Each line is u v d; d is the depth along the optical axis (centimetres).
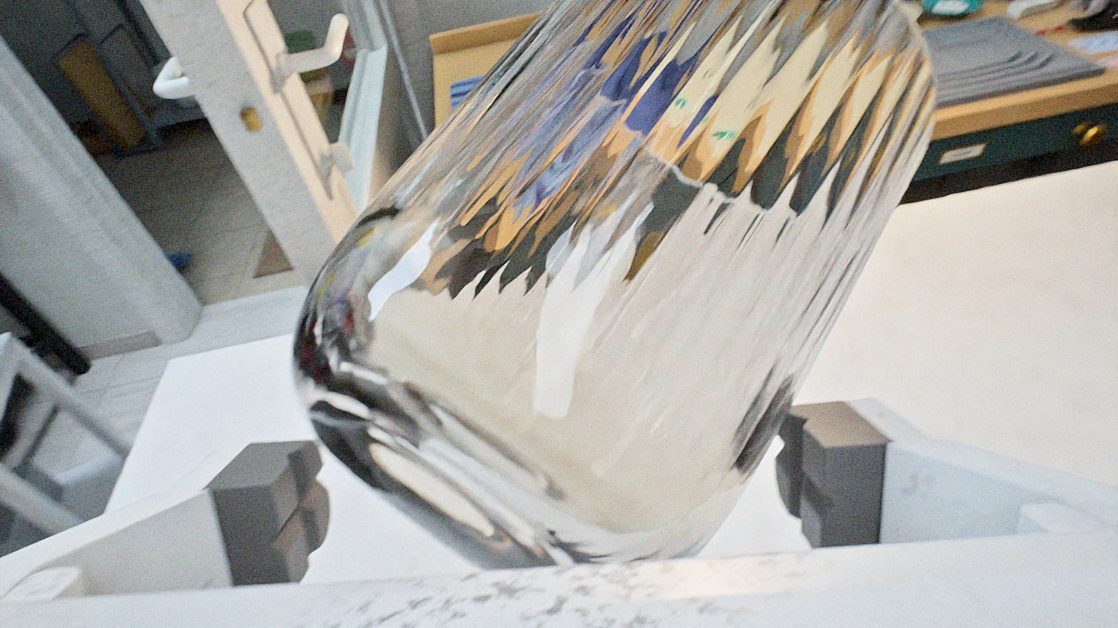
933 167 94.1
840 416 8.8
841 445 8.0
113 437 131.0
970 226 61.0
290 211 65.3
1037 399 46.3
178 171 282.4
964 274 56.5
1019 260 56.8
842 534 8.3
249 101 56.9
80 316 182.0
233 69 54.7
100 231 163.9
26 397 185.0
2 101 139.7
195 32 52.2
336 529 47.2
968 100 88.4
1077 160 170.9
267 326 192.2
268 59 58.5
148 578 7.4
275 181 62.7
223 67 54.5
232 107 57.0
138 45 309.4
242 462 8.8
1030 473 6.8
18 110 143.8
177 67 63.8
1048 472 6.8
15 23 294.7
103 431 129.0
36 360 116.1
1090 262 55.3
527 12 142.5
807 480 8.9
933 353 50.7
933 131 88.0
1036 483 6.6
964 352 50.4
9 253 164.5
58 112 325.5
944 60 97.3
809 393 49.7
